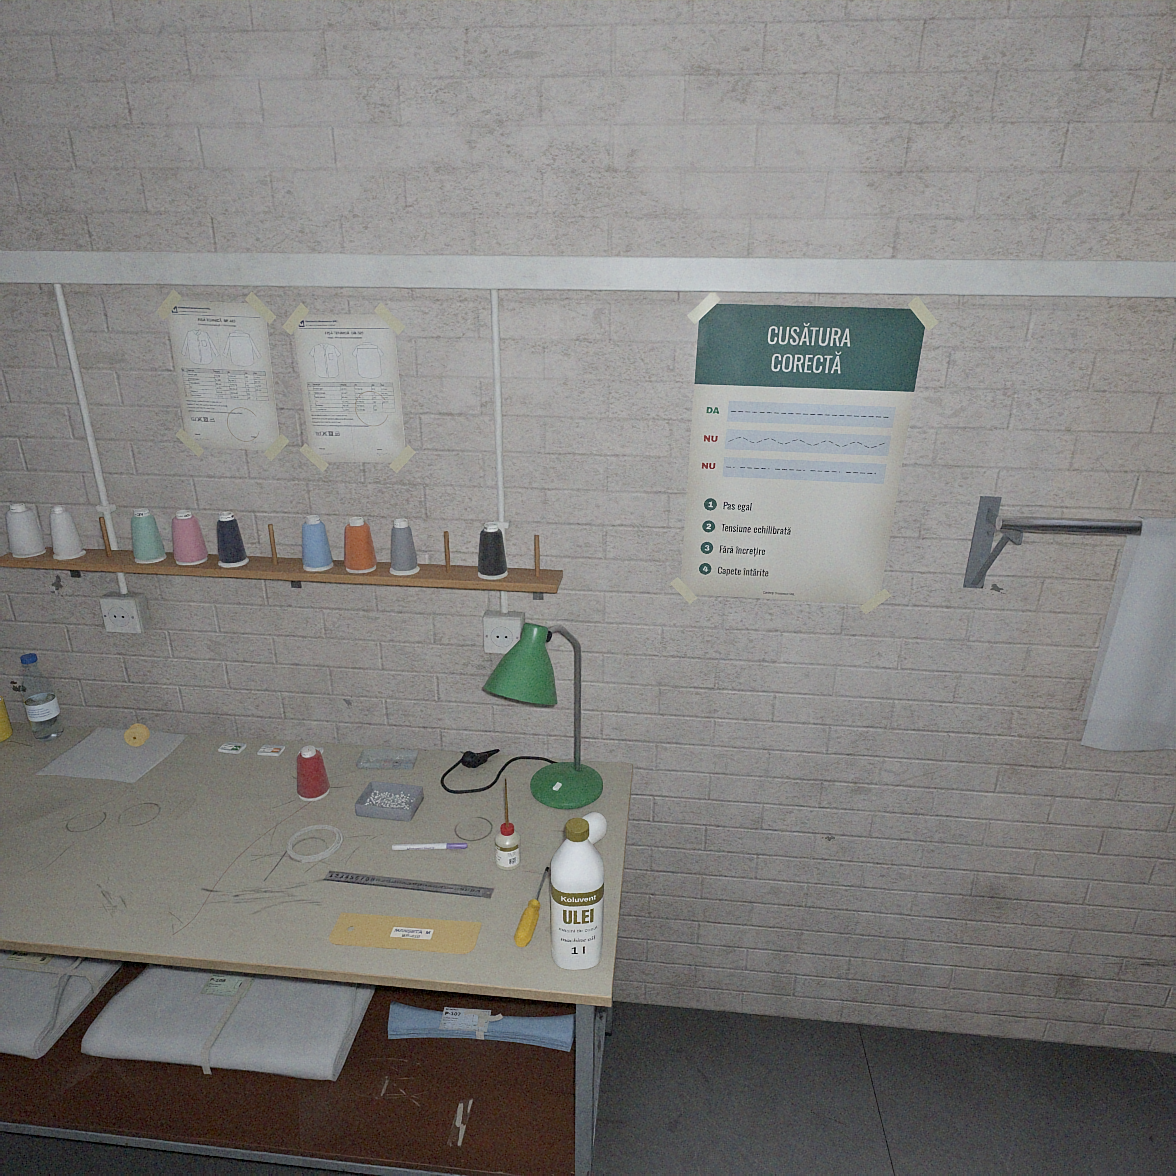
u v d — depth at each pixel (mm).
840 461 1604
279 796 1721
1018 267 1412
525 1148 1527
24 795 1715
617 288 1493
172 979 1809
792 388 1562
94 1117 1574
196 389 1686
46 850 1553
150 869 1507
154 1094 1619
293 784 1761
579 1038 1332
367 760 1831
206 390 1685
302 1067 1629
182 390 1690
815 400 1566
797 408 1575
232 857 1540
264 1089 1631
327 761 1845
